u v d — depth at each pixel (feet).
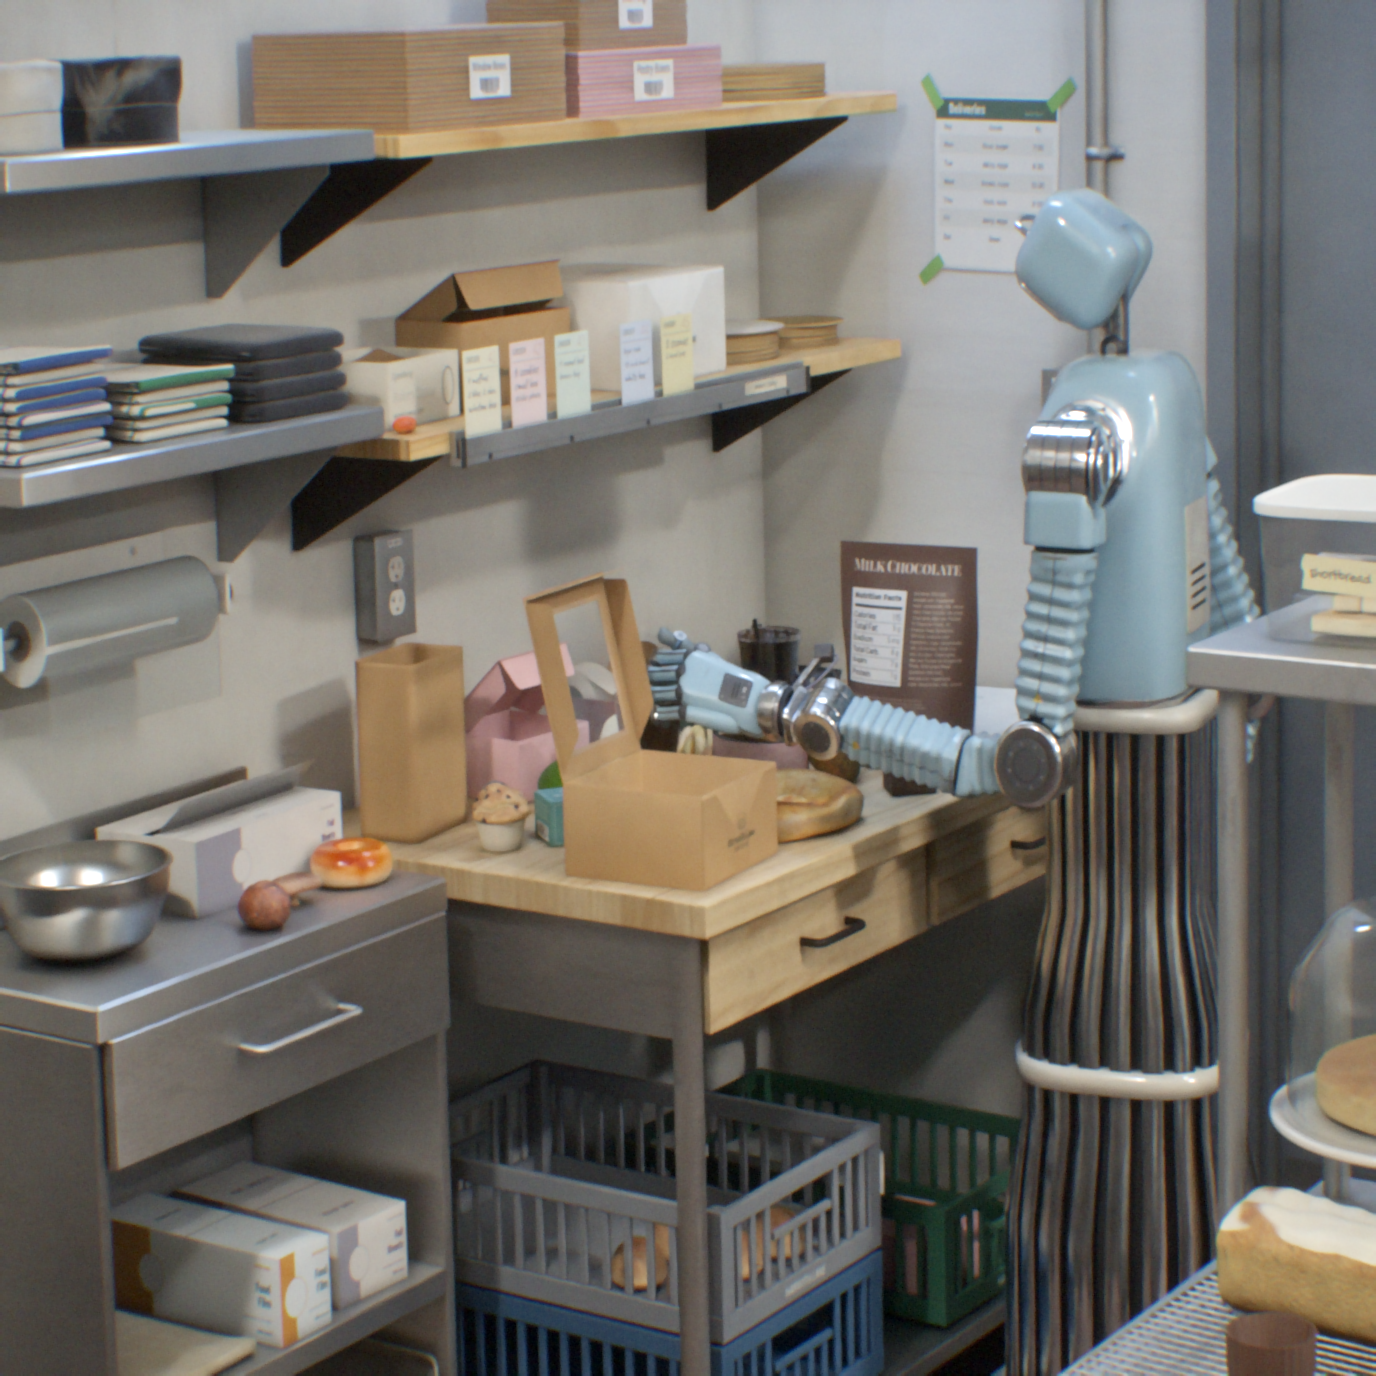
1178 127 16.502
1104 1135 14.481
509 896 14.196
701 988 13.930
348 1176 14.652
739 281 17.894
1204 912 14.539
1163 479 14.027
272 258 14.854
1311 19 16.399
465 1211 15.946
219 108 14.515
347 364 14.493
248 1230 13.866
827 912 14.622
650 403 15.489
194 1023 12.899
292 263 14.858
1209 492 14.890
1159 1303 9.395
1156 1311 9.134
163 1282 13.925
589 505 16.913
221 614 14.728
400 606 15.505
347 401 13.994
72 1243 12.740
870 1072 18.299
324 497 14.929
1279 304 16.694
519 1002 14.383
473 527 16.151
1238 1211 9.093
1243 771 9.362
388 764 14.745
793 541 18.133
